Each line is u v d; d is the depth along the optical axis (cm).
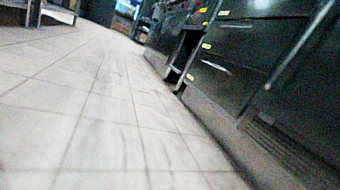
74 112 48.7
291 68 46.2
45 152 32.6
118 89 82.1
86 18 513.5
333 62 38.0
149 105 81.1
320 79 39.4
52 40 110.4
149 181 37.8
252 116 56.4
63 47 106.9
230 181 52.3
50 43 102.1
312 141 37.7
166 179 40.6
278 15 57.7
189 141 64.9
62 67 75.8
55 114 44.2
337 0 40.6
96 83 76.5
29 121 38.0
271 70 55.6
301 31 46.4
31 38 94.3
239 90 64.5
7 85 46.3
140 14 561.5
